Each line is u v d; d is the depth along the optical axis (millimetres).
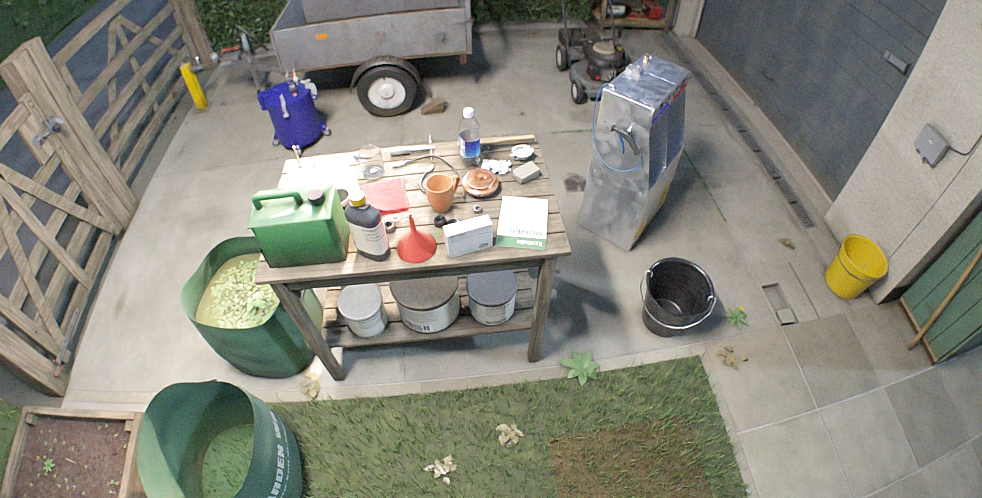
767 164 2796
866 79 2112
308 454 1665
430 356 1968
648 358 1944
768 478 1565
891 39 1862
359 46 2762
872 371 1823
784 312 2069
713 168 2755
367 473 1635
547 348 1989
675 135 2221
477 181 1479
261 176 2738
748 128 3052
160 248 2365
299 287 1370
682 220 2467
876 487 1469
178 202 2609
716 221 2462
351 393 1852
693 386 1799
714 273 2232
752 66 3202
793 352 1927
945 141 1504
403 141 2924
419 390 1866
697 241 2369
